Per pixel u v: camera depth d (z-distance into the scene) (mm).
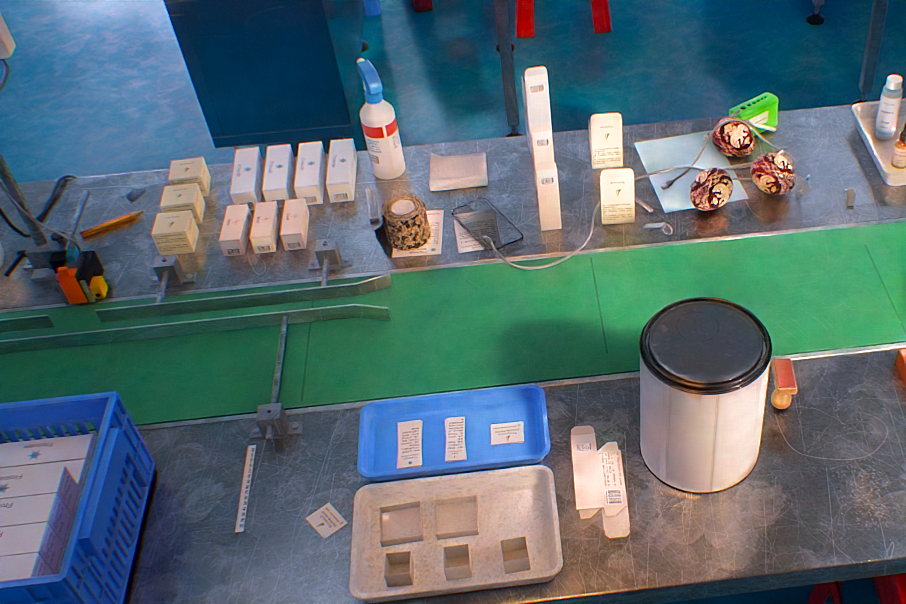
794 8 4073
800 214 1964
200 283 1879
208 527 1503
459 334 1763
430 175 2082
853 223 1939
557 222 1945
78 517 1316
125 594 1429
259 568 1452
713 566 1431
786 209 1976
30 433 1638
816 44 3877
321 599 1414
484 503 1513
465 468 1545
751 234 1926
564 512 1502
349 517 1508
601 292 1826
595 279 1850
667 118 3564
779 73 3743
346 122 3285
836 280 1829
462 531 1464
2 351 1744
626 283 1840
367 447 1583
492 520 1492
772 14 4046
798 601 2247
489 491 1526
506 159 2118
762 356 1407
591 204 2005
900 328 1740
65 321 1817
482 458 1572
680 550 1451
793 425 1603
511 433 1602
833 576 1447
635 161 2099
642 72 3777
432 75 3808
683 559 1441
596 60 3846
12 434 1493
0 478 1390
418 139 3522
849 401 1634
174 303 1783
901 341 1720
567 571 1433
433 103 3676
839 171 2054
